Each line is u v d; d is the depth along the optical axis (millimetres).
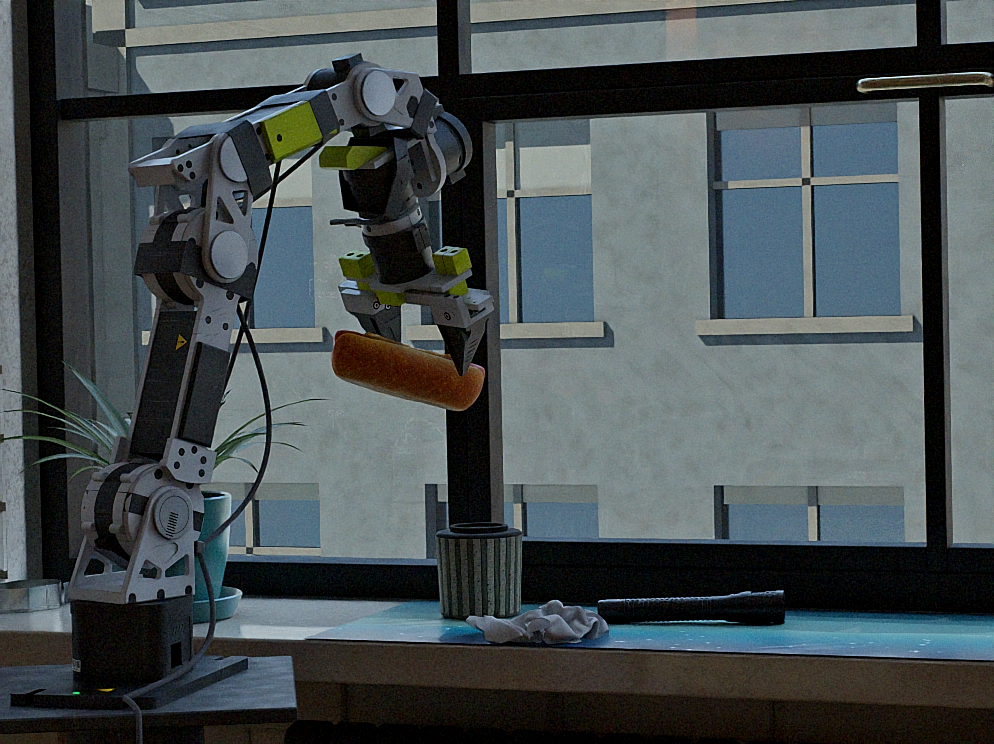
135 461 1904
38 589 2306
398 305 2109
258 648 2075
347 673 2044
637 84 2254
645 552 2259
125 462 1897
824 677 1892
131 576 1827
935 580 2157
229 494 2236
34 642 2157
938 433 2154
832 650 1917
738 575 2224
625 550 2267
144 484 1846
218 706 1770
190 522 1870
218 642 2089
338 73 2034
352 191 2085
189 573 1873
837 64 2183
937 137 2146
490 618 2016
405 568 2347
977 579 2143
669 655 1938
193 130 1951
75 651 1848
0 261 2426
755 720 2142
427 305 2123
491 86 2308
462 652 2005
